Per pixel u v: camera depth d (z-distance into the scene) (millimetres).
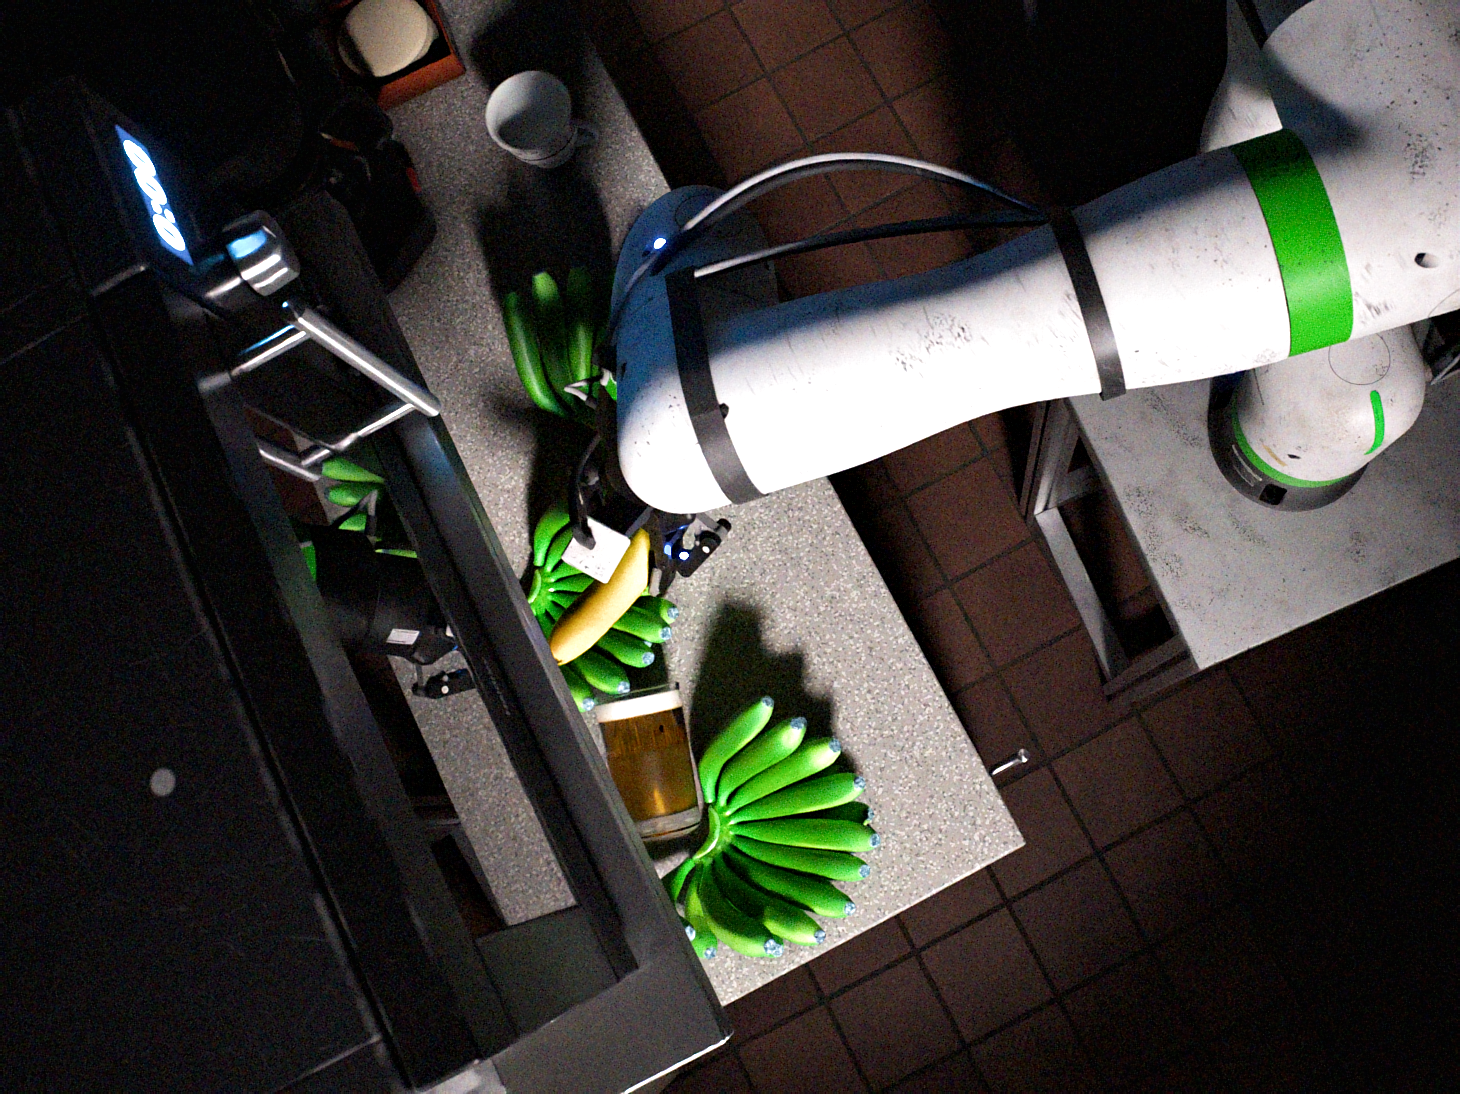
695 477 782
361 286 862
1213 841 2055
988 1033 2026
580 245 1365
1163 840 2062
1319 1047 1980
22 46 1298
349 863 518
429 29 1402
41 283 581
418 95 1417
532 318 1353
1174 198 732
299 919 513
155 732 534
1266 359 757
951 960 2053
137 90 1083
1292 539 1310
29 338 576
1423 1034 1970
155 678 538
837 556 1275
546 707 795
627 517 1007
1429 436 1319
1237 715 2091
